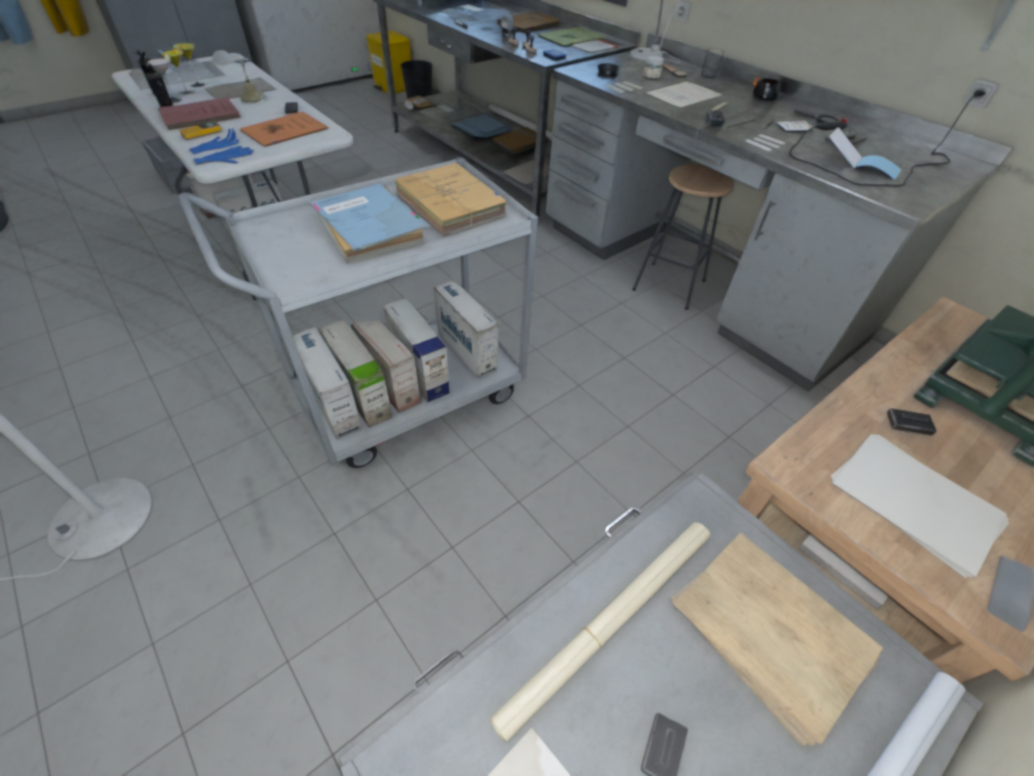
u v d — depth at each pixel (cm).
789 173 199.3
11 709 150.9
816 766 95.4
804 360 231.4
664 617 112.5
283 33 443.3
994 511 120.2
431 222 168.4
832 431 135.4
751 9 248.2
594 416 231.0
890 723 100.4
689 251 321.7
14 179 357.2
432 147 410.2
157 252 304.8
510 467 211.7
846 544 116.7
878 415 139.6
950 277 234.0
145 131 414.6
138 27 399.9
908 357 155.3
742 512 130.2
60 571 178.1
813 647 105.8
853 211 189.8
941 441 134.2
